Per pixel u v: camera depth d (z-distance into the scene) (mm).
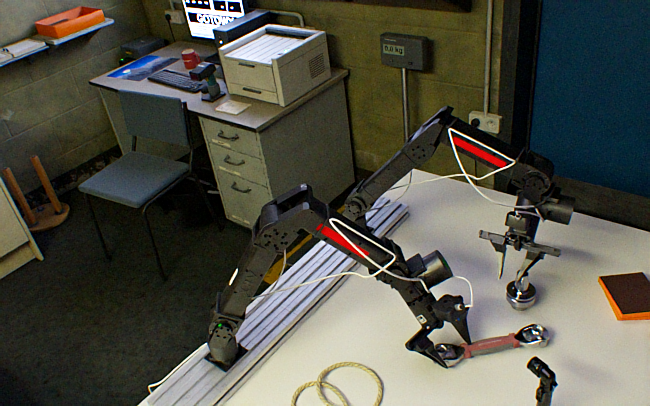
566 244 1454
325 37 2749
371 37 2768
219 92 2882
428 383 1168
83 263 3119
